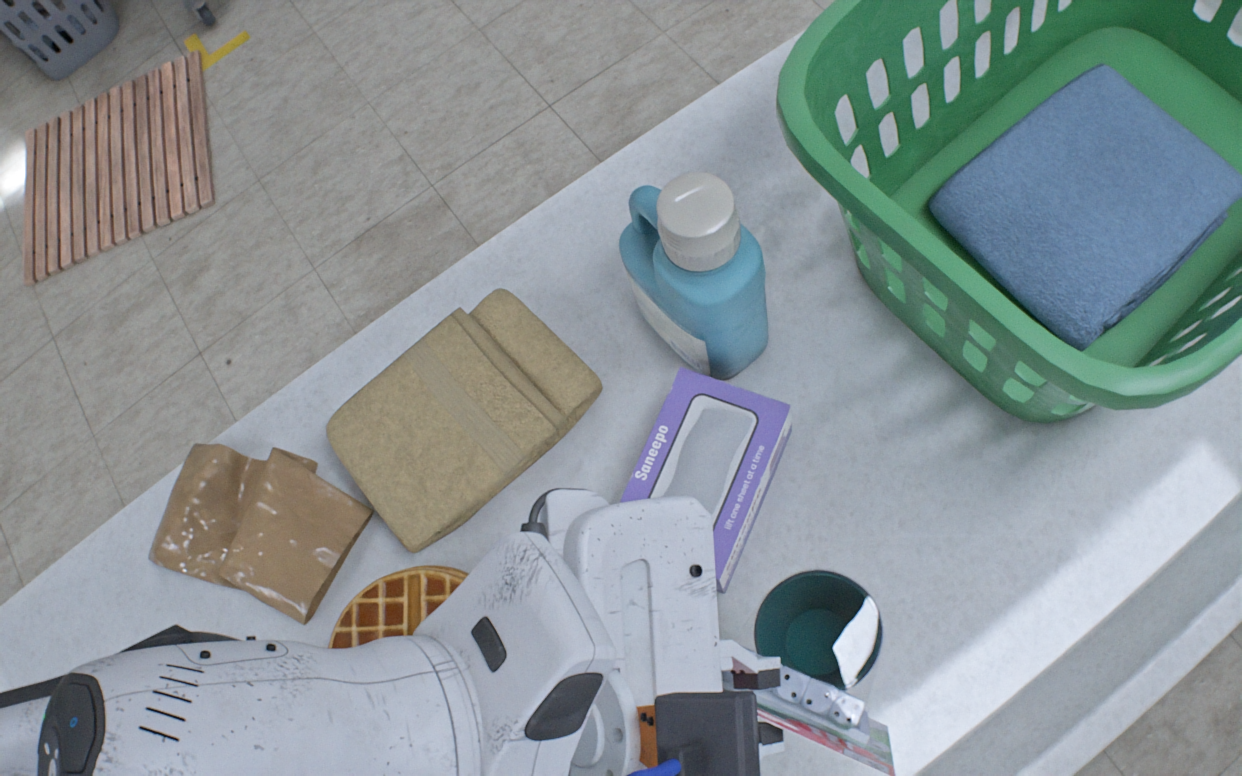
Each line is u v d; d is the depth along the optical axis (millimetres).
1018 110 999
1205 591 751
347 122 2187
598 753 397
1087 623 820
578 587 347
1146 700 717
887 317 947
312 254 2075
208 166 2197
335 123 2192
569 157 2052
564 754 345
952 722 812
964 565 856
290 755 295
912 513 880
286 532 939
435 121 2144
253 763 288
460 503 911
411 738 324
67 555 1003
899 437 906
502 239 1046
